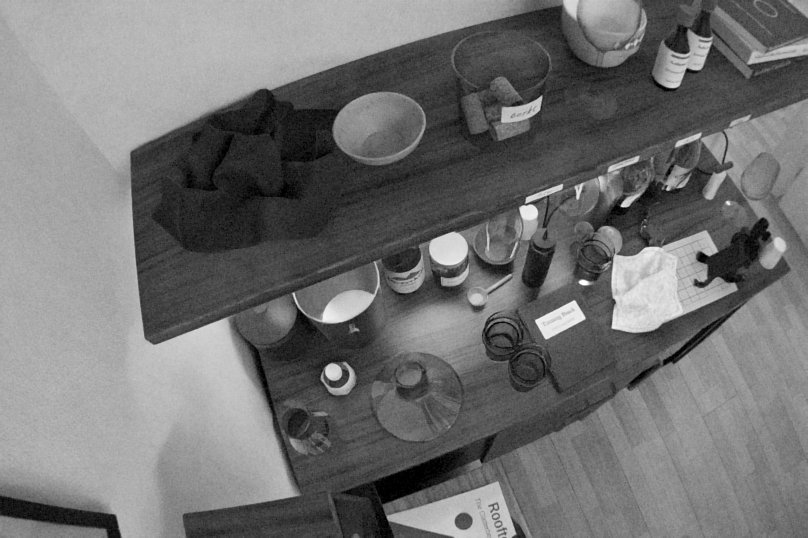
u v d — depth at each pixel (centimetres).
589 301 109.8
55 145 52.6
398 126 62.2
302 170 56.9
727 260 99.1
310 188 55.8
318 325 99.3
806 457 152.2
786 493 147.6
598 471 169.2
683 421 172.0
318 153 59.0
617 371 101.6
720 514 151.2
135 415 51.9
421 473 143.8
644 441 171.4
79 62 53.5
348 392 106.1
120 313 58.2
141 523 42.4
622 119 60.8
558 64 66.5
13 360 33.7
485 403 102.5
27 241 41.6
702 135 60.2
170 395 63.7
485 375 105.3
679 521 153.8
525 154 59.6
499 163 59.4
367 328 102.8
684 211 117.2
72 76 54.6
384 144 61.9
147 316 55.4
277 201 56.5
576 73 65.4
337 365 101.3
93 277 54.0
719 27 63.6
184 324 54.6
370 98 61.1
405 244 56.9
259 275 56.1
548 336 105.4
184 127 69.2
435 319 112.5
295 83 70.2
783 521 142.2
